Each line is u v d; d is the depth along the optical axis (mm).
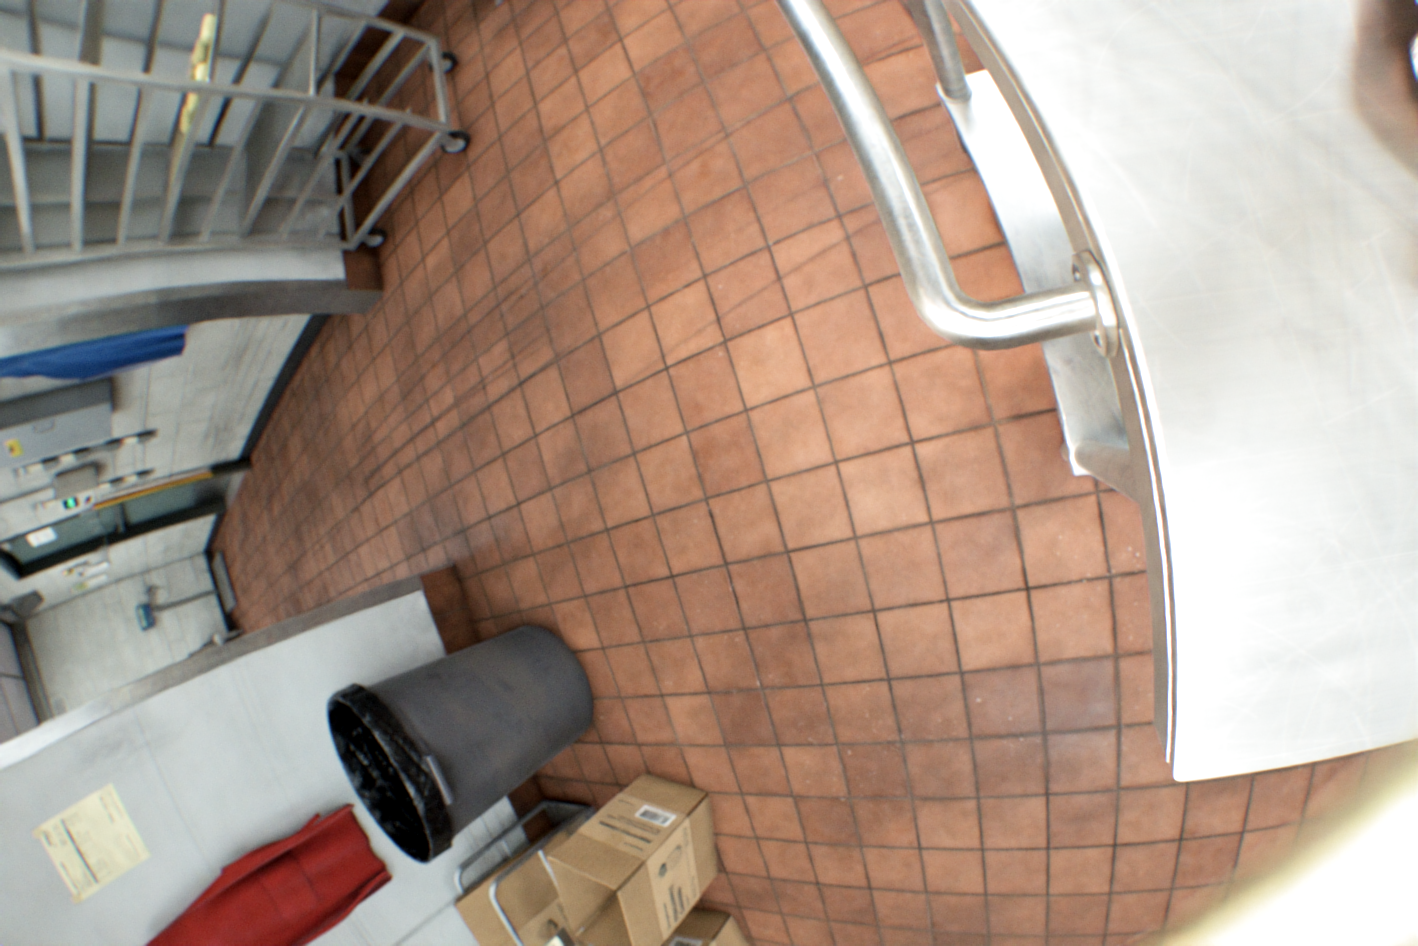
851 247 884
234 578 3924
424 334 1529
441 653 1725
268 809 1149
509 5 942
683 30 816
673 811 1453
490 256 1296
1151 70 69
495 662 1421
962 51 615
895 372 934
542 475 1450
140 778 847
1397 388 65
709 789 1524
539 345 1312
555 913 1809
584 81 971
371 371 1746
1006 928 1185
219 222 996
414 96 1228
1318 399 82
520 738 1367
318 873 1215
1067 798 1015
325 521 2316
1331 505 88
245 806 1094
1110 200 95
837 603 1149
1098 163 92
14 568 1691
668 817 1429
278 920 1064
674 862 1392
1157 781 900
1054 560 901
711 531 1244
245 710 1147
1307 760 107
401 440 1757
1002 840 1122
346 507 2142
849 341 954
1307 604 100
